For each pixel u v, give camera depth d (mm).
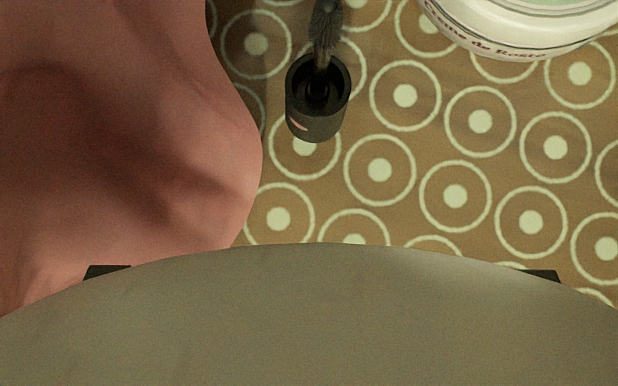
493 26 323
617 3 318
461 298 81
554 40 327
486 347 75
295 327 75
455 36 351
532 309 82
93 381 72
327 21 245
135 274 88
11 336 84
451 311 79
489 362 73
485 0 318
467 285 83
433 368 71
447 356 73
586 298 89
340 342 73
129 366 73
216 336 75
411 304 79
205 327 76
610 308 90
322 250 88
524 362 74
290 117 340
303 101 333
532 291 85
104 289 86
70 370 75
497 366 73
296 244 91
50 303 88
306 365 71
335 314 77
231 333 75
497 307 81
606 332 82
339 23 251
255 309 78
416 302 79
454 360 72
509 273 89
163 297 82
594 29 324
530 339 77
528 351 75
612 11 318
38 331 82
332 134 358
